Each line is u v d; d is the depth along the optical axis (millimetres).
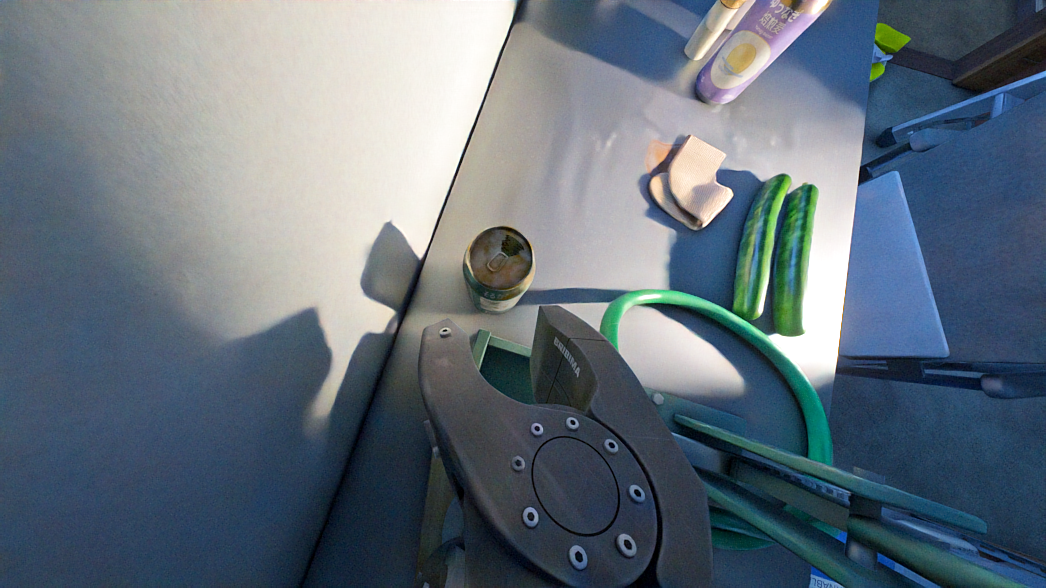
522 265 196
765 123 355
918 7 1411
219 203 92
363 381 262
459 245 320
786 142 352
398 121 181
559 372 132
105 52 60
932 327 478
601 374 96
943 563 128
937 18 1403
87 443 78
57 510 76
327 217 144
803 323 291
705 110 356
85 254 66
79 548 84
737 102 359
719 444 286
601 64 363
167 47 69
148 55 66
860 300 572
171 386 95
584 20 373
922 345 490
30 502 71
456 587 150
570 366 120
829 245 332
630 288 317
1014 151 383
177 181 79
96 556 89
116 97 64
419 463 284
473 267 195
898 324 519
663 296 295
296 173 117
